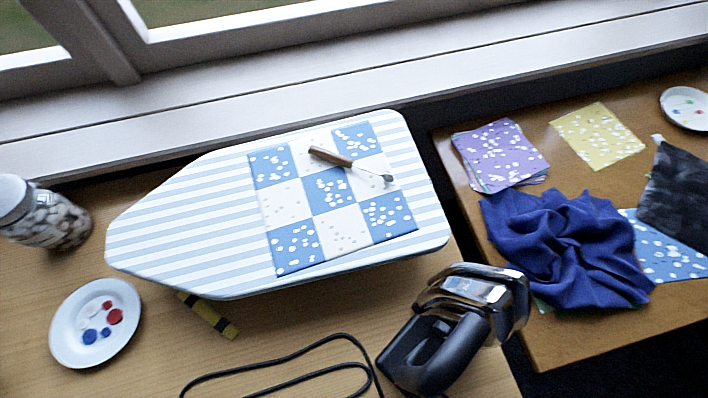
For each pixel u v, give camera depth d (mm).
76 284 488
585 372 1126
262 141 505
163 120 539
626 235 516
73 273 496
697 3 670
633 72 840
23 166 502
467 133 613
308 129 514
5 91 545
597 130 630
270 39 589
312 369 438
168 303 476
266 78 579
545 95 826
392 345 424
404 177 476
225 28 554
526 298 283
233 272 417
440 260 502
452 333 275
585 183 581
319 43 616
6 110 550
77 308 466
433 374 258
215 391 428
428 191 466
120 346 441
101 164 504
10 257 507
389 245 432
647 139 621
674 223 541
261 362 438
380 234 438
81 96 563
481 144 602
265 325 462
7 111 549
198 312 462
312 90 566
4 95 551
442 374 255
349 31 618
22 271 497
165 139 523
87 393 427
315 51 607
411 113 744
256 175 478
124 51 539
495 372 436
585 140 620
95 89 569
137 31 516
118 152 512
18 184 424
